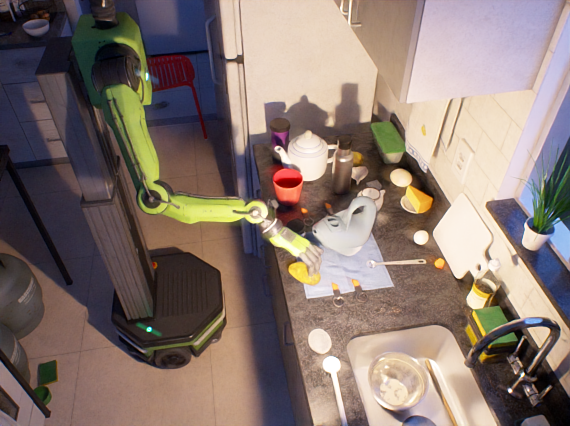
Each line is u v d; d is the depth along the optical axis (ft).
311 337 4.410
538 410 3.971
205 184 10.551
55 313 8.233
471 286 4.866
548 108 3.815
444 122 5.098
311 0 5.829
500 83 3.653
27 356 7.667
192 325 7.068
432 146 5.049
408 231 5.412
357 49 6.371
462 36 3.330
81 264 8.992
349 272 5.002
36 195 10.366
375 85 6.803
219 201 4.518
